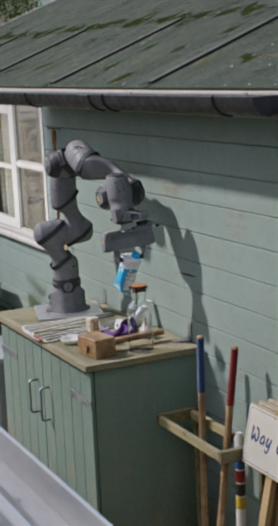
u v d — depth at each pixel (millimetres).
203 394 3780
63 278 4567
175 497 4059
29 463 835
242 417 3811
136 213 3961
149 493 4008
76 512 753
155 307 4341
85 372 3805
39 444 4428
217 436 3998
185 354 3965
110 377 3869
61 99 4256
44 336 4220
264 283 3571
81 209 4922
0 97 4915
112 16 5997
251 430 3478
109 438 3903
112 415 3895
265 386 3642
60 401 4142
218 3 4917
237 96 3261
